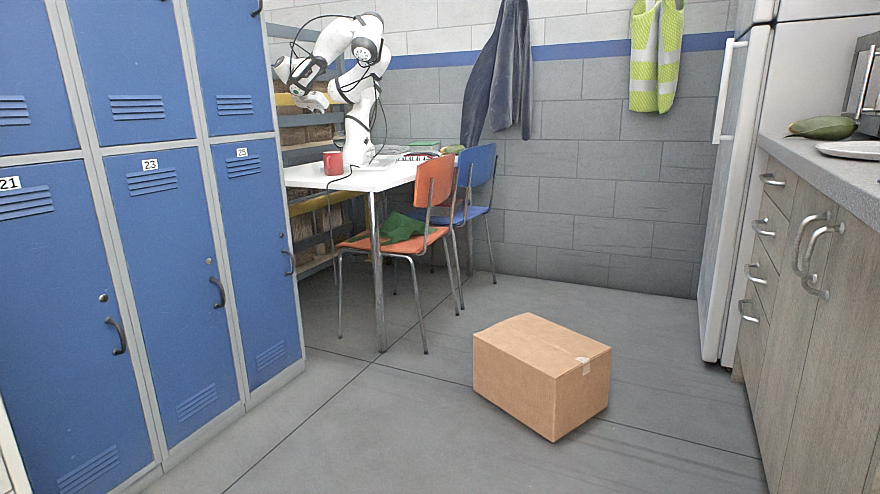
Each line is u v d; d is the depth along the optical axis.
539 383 1.501
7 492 0.936
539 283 2.799
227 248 1.540
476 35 2.641
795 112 1.541
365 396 1.776
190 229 1.413
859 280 0.746
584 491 1.327
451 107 2.816
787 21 1.494
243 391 1.663
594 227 2.644
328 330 2.295
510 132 2.704
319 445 1.531
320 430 1.600
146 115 1.263
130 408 1.308
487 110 2.620
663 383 1.808
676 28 2.081
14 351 1.060
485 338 1.691
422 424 1.615
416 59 2.829
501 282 2.829
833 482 0.760
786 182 1.292
